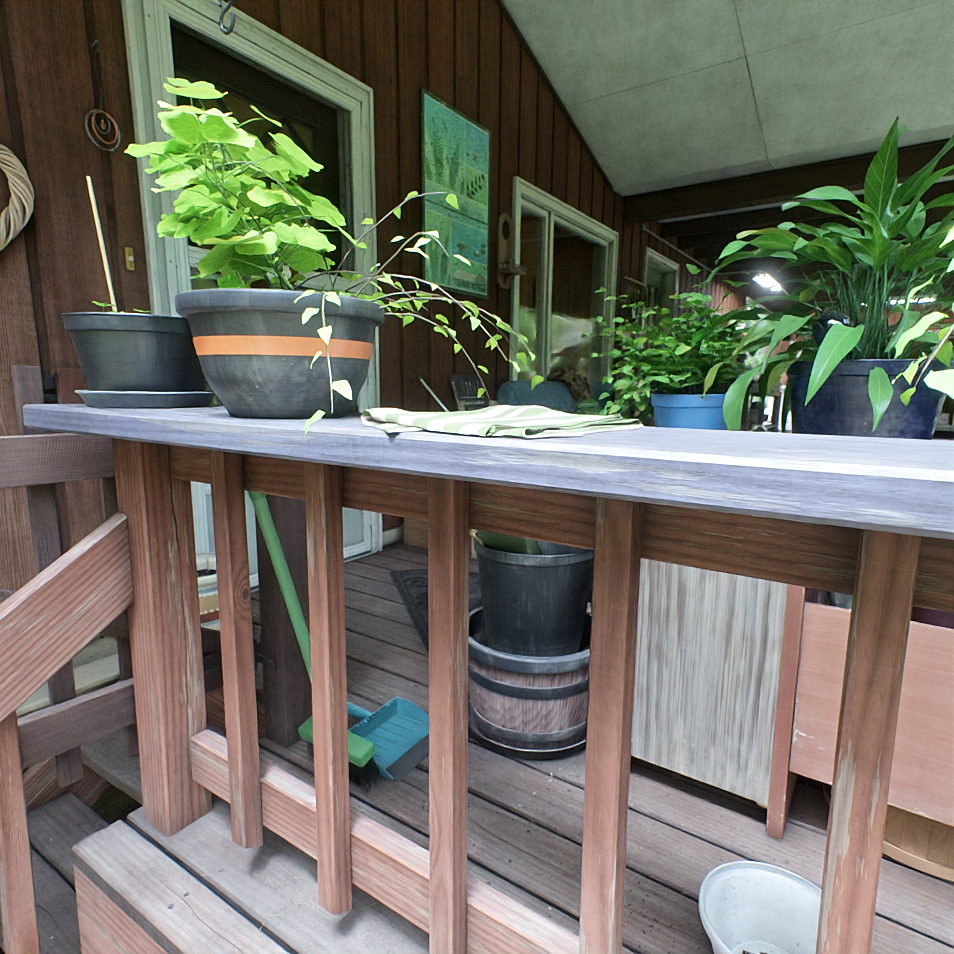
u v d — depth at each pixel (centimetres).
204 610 188.5
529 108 382.2
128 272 195.9
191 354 94.6
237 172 72.3
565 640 138.2
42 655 98.1
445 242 324.0
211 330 66.9
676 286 656.2
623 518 56.6
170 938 94.2
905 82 352.6
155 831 115.4
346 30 258.6
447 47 312.6
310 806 96.8
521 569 131.7
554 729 136.4
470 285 346.5
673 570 118.8
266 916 97.4
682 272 675.5
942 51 330.5
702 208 485.9
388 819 118.3
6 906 102.1
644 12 335.6
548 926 76.1
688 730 121.5
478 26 333.4
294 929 95.2
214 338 67.0
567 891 102.4
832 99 372.1
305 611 141.0
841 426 103.0
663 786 129.0
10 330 172.1
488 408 74.4
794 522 52.0
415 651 191.9
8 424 173.8
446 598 70.0
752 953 91.9
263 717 167.7
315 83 244.4
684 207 493.1
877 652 46.5
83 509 191.9
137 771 160.8
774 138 411.1
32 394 105.1
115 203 191.1
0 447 100.2
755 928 94.5
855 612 46.9
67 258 181.8
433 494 69.0
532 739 136.5
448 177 320.6
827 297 1050.9
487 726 141.1
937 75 345.1
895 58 338.7
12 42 167.3
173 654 110.6
